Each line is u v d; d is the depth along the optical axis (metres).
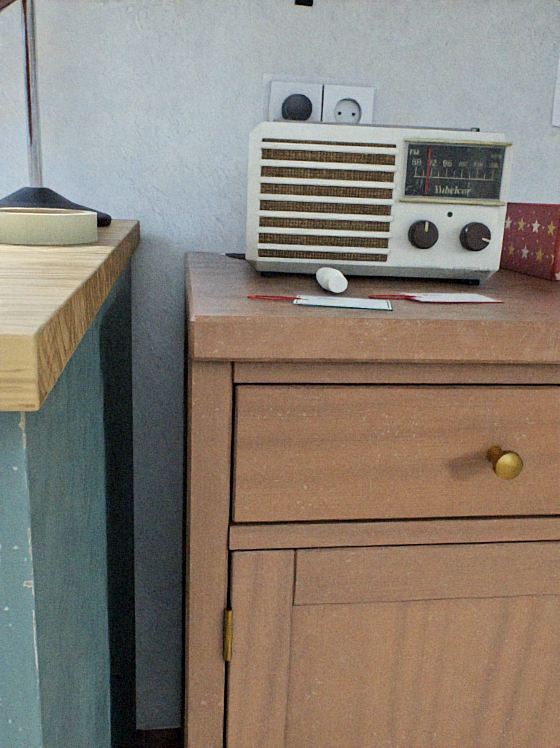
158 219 0.959
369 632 0.644
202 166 0.949
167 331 1.002
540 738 0.705
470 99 0.974
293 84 0.925
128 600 0.944
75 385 0.444
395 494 0.602
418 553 0.621
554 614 0.667
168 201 0.955
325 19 0.921
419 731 0.682
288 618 0.620
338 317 0.537
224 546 0.593
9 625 0.322
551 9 0.957
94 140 0.922
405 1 0.929
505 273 0.873
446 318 0.553
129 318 0.932
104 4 0.882
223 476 0.576
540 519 0.628
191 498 0.577
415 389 0.578
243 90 0.931
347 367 0.565
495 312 0.590
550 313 0.598
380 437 0.586
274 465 0.579
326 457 0.584
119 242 0.629
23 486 0.305
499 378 0.586
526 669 0.679
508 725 0.695
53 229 0.578
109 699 0.682
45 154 0.918
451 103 0.972
